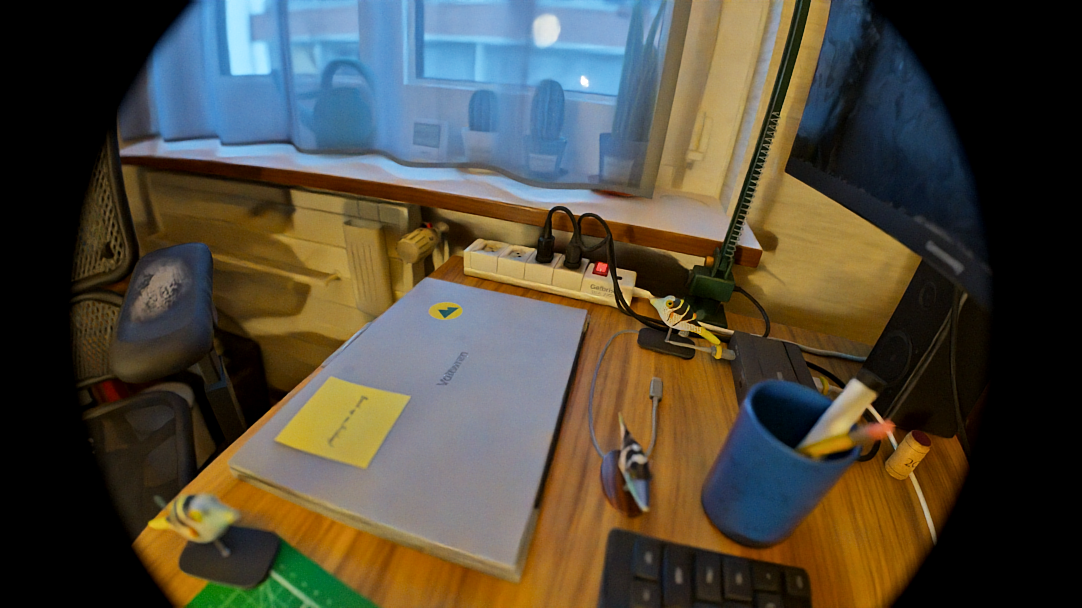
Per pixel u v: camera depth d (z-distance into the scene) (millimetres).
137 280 346
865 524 280
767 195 599
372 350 387
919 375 339
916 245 233
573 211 573
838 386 429
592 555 256
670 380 418
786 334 517
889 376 378
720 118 666
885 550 258
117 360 255
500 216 595
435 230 710
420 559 244
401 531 240
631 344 468
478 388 355
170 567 208
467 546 236
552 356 404
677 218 590
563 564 250
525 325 447
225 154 751
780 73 376
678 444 344
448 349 399
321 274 851
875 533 272
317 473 267
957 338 310
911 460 304
